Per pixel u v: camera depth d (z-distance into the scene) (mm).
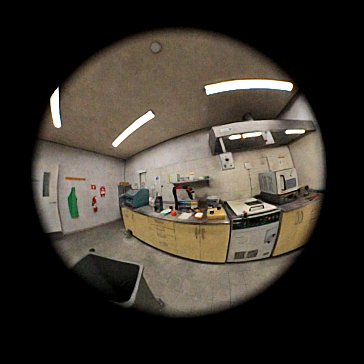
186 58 272
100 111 634
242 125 618
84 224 969
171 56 248
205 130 1542
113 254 649
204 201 1393
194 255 705
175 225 885
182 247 796
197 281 370
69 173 888
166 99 805
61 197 598
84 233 804
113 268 181
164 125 1385
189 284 342
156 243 987
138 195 1526
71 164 948
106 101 540
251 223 532
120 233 1340
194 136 1644
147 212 1190
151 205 1494
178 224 870
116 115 843
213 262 616
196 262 681
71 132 608
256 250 400
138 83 485
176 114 1126
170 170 1806
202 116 1187
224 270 432
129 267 213
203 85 591
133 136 1544
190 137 1684
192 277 437
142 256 789
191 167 1595
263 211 501
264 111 719
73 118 427
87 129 800
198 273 486
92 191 1484
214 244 639
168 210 1183
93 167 1604
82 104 361
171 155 1851
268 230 402
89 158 1480
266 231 414
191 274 485
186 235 804
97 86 292
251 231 509
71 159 944
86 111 492
